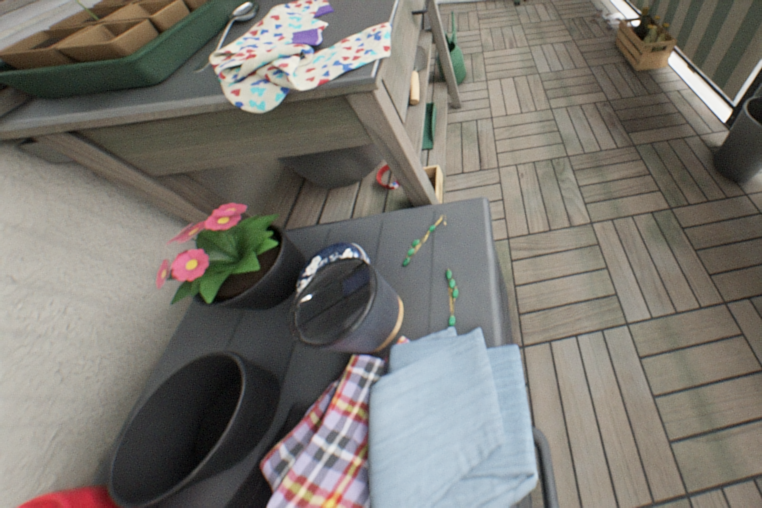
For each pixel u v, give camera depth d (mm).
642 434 672
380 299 328
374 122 438
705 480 622
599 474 633
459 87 1604
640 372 747
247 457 313
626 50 1712
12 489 336
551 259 950
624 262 935
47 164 398
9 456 338
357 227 491
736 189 1100
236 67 379
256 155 456
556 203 1090
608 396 719
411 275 435
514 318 840
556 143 1295
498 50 1853
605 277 906
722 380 732
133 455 274
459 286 422
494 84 1609
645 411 698
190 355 378
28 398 356
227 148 437
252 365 325
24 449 348
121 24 369
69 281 402
